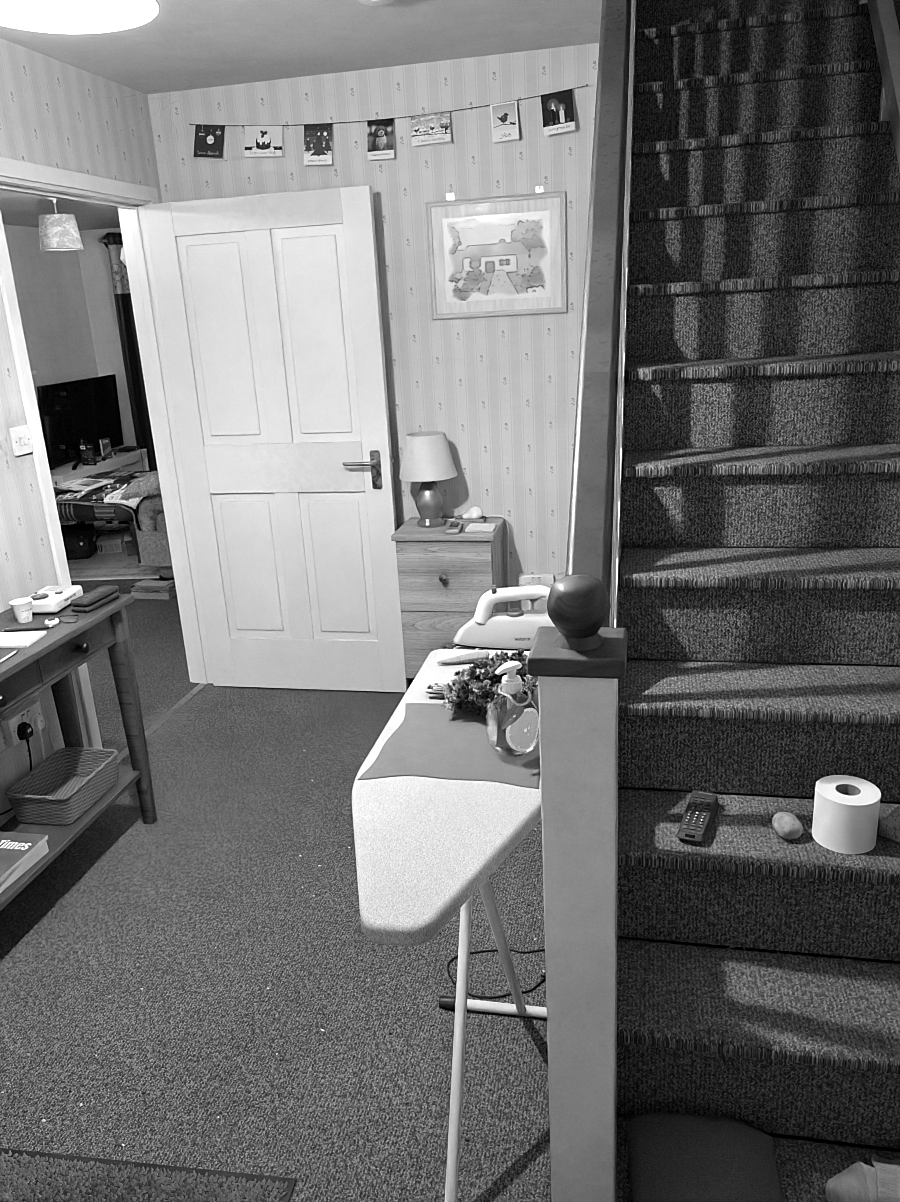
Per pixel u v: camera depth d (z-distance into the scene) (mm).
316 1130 1876
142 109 3501
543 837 1142
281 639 3976
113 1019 2204
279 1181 1766
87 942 2483
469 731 1638
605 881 1143
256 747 3535
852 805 1634
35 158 2898
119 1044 2127
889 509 2076
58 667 2549
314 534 3793
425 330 3598
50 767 2876
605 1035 1217
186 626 4107
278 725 3712
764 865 1655
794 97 2821
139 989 2298
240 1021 2175
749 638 2007
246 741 3590
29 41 2783
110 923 2555
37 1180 1797
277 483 3752
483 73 3272
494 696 1633
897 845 1681
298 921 2518
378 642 3885
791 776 1849
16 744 2799
